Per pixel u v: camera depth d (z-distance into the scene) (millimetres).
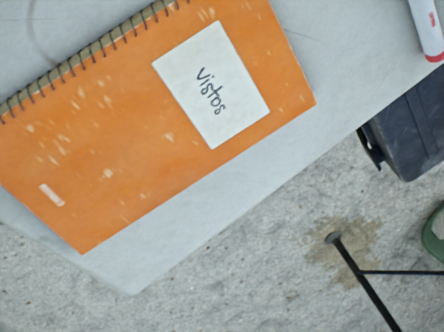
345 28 529
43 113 460
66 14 434
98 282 1791
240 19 473
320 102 570
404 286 2425
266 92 524
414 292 2482
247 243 1924
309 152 603
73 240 545
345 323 2429
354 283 2279
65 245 562
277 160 594
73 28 442
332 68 551
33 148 475
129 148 508
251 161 582
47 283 1721
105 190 525
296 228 1967
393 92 596
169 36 460
